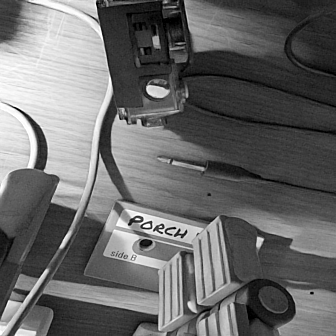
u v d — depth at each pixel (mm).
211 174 250
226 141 260
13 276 84
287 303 104
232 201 267
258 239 264
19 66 240
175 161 249
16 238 91
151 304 274
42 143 249
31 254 260
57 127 248
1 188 103
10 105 244
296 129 259
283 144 264
